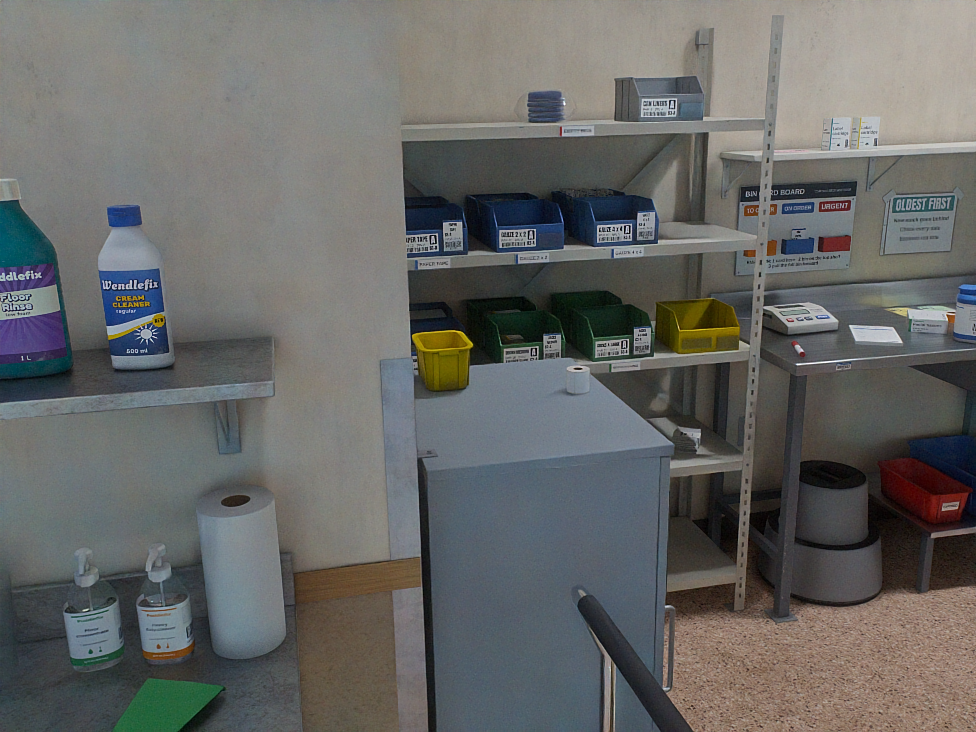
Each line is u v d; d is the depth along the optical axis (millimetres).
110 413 1364
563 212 2930
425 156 2949
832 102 3221
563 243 2643
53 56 1224
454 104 2926
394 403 1459
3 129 1234
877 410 3612
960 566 3383
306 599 1510
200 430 1401
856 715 2588
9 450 1345
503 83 2944
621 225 2669
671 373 3362
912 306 3483
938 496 3128
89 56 1233
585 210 2714
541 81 2970
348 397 1441
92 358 1281
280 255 1359
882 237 3406
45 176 1260
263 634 1358
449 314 2942
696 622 3046
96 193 1280
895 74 3247
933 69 3276
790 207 3282
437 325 2828
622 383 3327
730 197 3229
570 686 1775
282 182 1332
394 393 1454
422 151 2942
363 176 1356
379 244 1388
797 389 2836
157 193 1297
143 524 1420
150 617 1317
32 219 1270
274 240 1351
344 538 1503
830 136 3086
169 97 1268
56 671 1339
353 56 1308
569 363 2205
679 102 2630
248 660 1352
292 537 1482
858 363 2819
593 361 2763
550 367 2175
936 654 2862
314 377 1420
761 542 3139
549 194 3076
